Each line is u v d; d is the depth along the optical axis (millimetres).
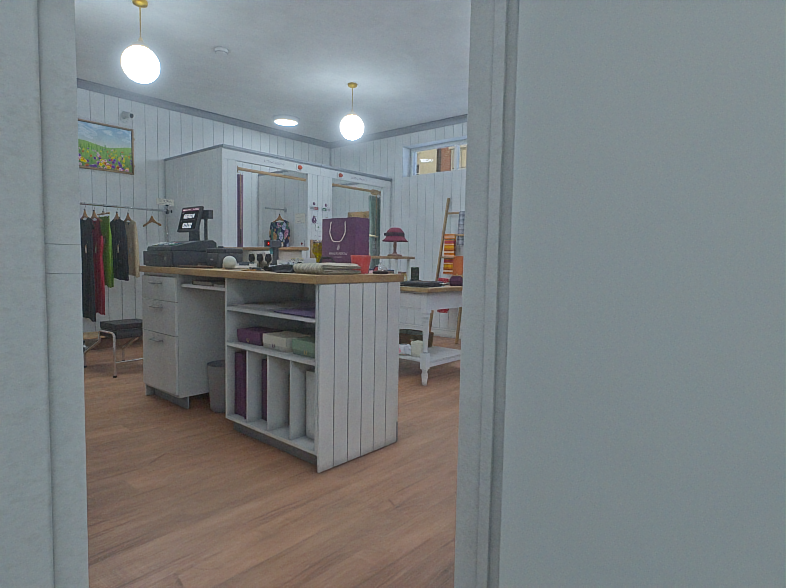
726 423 891
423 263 6694
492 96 1215
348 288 2374
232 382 2824
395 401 2690
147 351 3434
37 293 458
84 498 511
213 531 1800
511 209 1207
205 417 3069
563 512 1097
